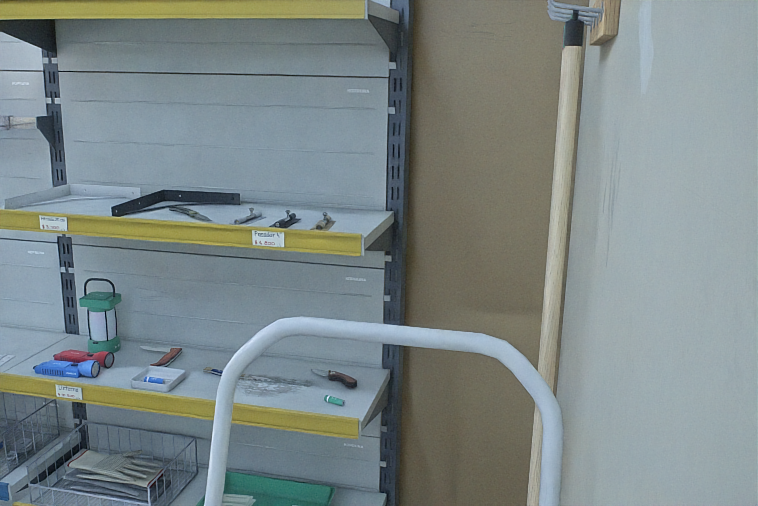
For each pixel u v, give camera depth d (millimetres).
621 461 564
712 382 307
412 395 1912
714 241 322
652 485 426
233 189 1793
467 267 1799
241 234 1489
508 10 1640
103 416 2041
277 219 1594
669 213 439
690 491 331
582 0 1601
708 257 331
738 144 294
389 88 1740
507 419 1869
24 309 2016
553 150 1689
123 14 1436
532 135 1692
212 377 1739
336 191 1736
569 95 982
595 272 940
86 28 1781
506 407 1862
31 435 2045
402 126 1669
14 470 1866
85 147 1857
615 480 590
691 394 344
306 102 1702
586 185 1253
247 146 1760
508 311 1802
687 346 361
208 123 1768
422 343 812
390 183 1706
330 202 1746
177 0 1404
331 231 1450
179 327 1918
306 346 1849
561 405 1538
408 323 1868
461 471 1932
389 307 1778
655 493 414
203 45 1725
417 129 1748
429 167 1763
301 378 1745
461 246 1790
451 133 1732
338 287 1792
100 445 2067
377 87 1658
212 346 1910
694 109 386
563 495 1236
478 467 1918
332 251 1449
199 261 1860
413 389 1907
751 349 256
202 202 1770
